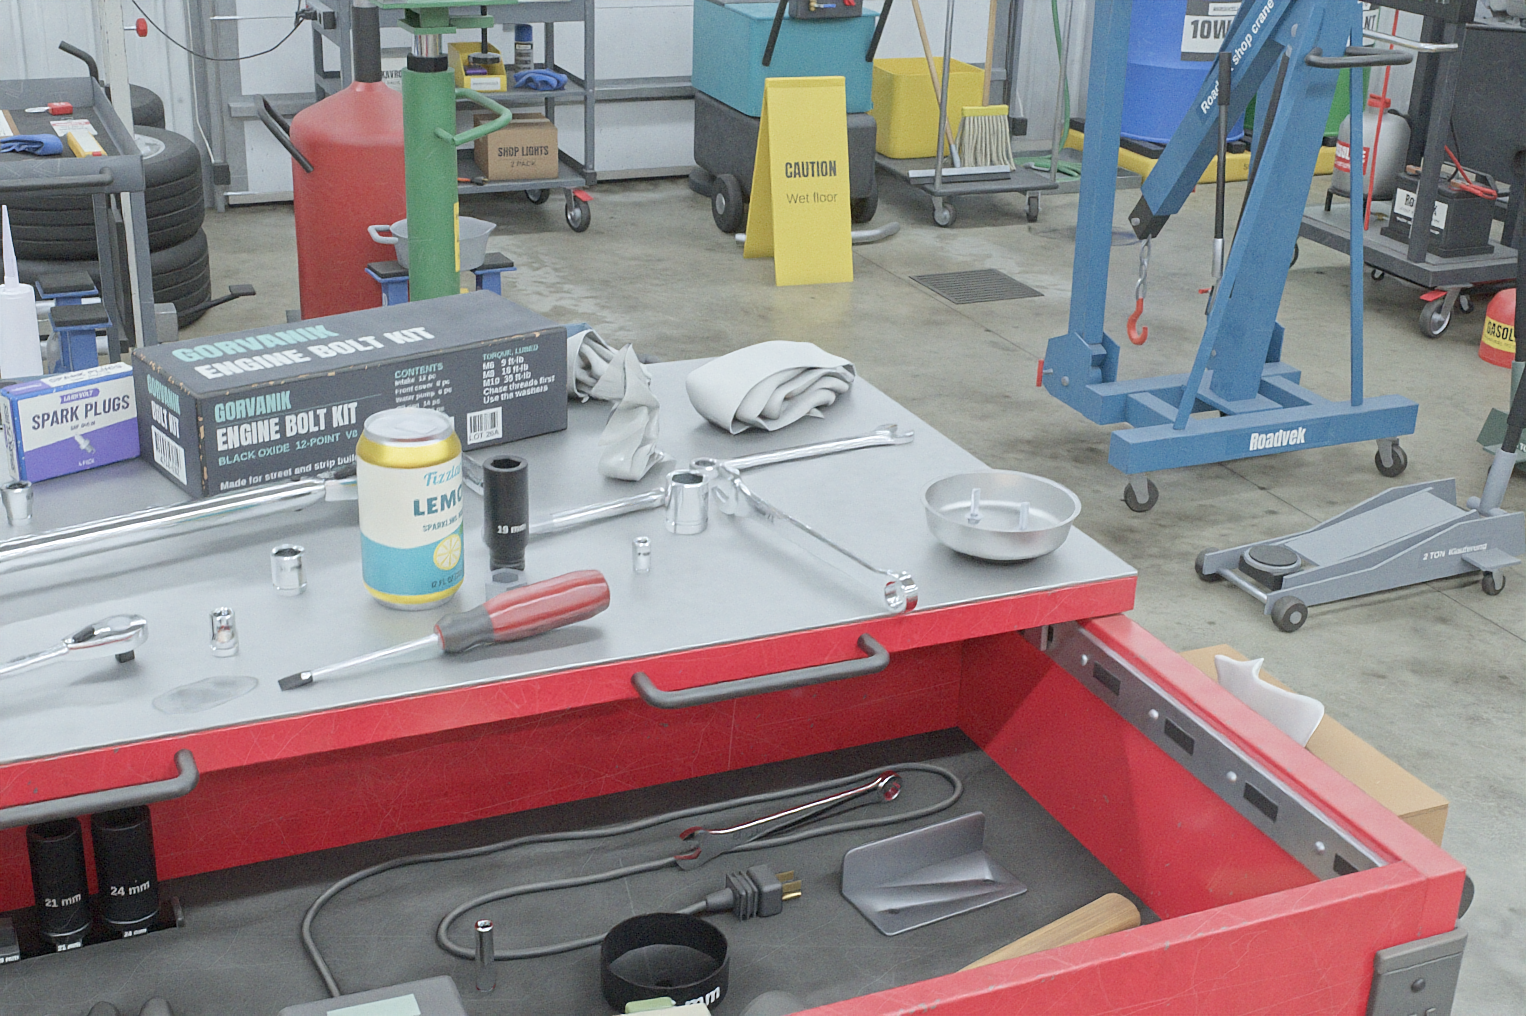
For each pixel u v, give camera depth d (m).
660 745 1.464
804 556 1.368
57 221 5.186
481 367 1.509
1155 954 1.014
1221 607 4.063
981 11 7.687
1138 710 1.318
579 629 1.250
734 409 1.565
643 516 1.424
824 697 1.511
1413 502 4.241
